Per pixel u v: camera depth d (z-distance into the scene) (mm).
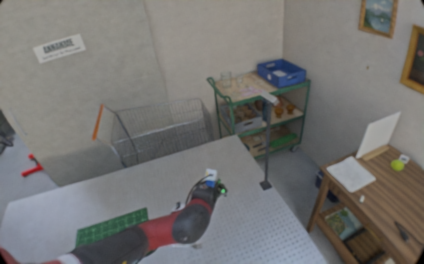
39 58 1534
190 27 1863
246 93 1910
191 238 528
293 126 2501
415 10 894
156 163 1557
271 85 1981
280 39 2197
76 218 1234
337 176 1167
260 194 1229
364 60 1355
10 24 1320
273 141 2327
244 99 1782
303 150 2434
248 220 1108
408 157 1129
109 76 1801
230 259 957
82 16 1490
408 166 1133
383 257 1228
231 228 1084
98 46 1644
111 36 1637
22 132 1730
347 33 1420
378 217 934
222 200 1230
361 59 1376
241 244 1009
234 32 2010
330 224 1501
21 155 3116
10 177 2697
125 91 1909
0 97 1561
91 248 404
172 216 578
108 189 1405
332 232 1454
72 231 1160
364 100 1452
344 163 1232
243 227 1080
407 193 997
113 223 1183
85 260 375
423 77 980
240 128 2020
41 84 1641
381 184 1077
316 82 1907
